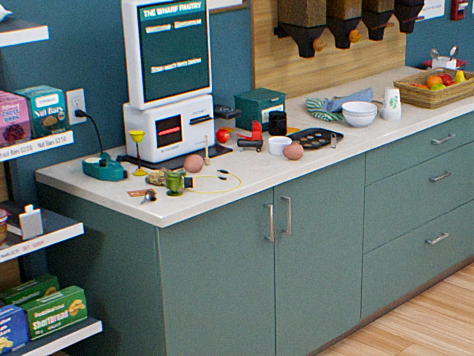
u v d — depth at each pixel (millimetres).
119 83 3594
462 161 4593
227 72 4020
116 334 3479
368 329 4467
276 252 3669
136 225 3193
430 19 5086
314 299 3961
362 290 4231
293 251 3752
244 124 3918
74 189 3313
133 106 3405
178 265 3267
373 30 4476
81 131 3522
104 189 3286
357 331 4445
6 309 3099
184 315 3366
